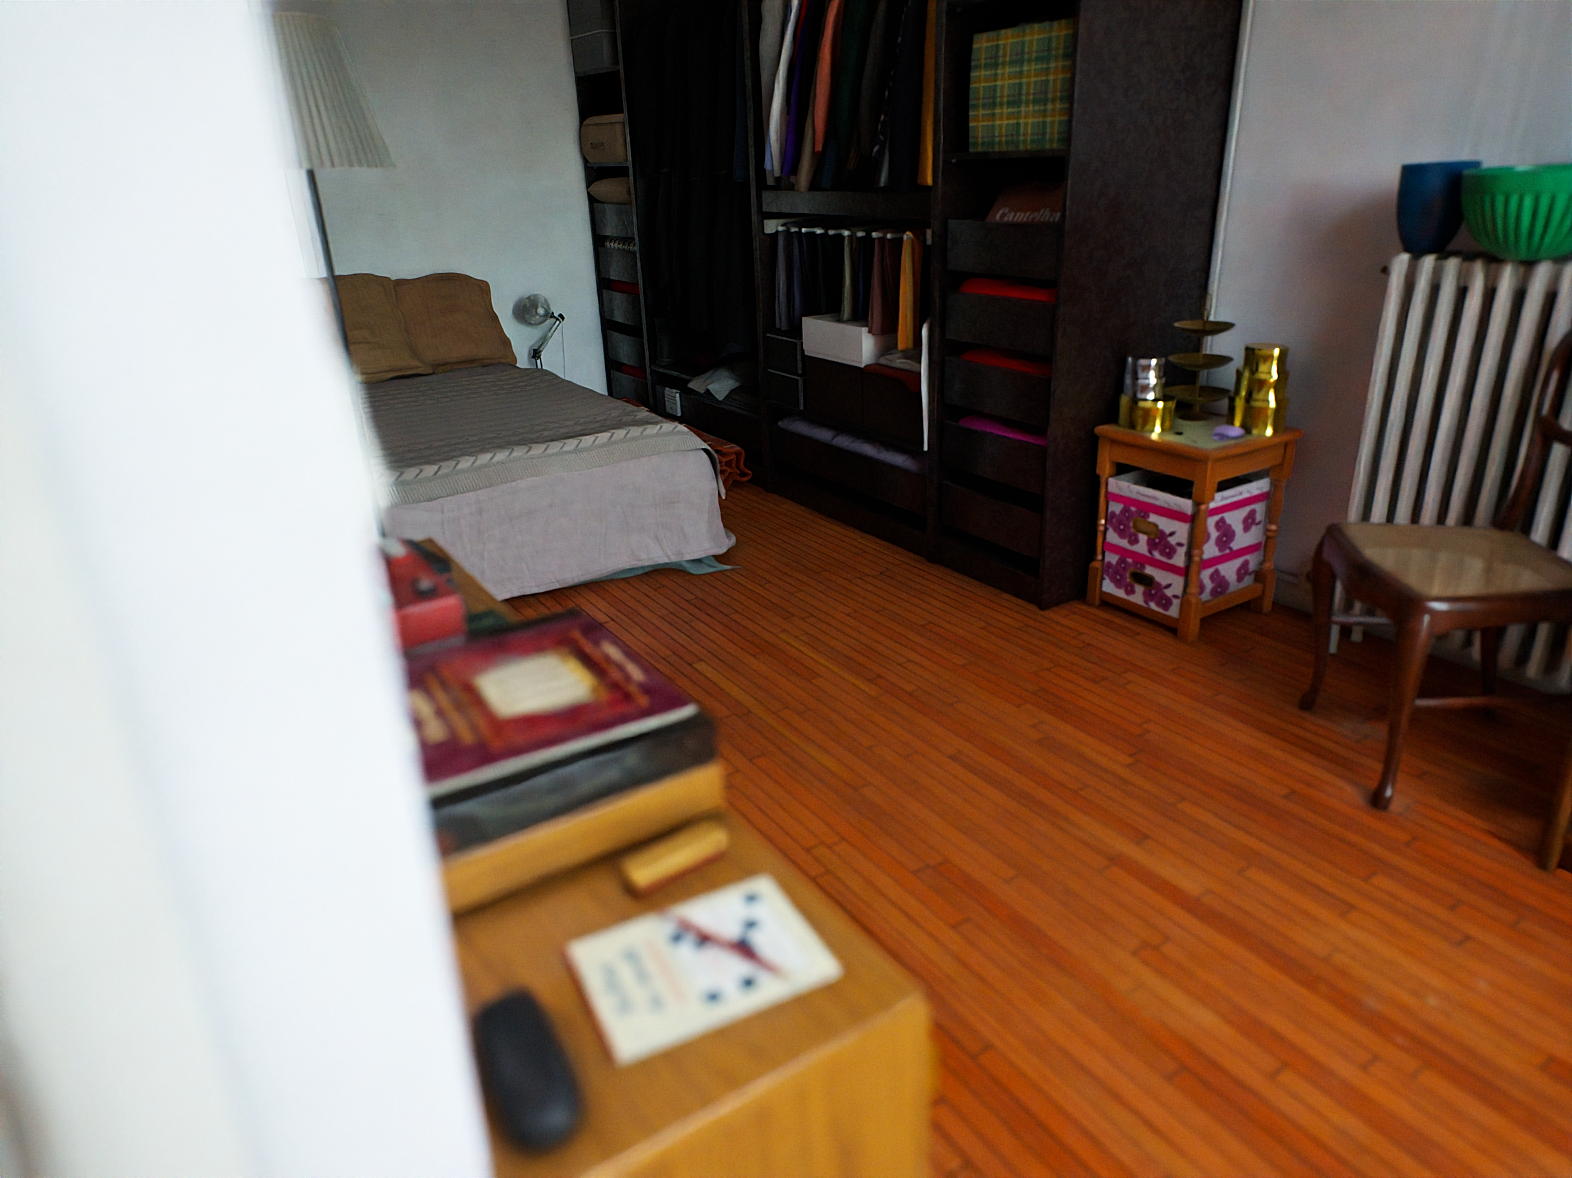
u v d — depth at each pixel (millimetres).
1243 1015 1641
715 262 4067
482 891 1059
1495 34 2343
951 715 2521
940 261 3097
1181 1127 1462
